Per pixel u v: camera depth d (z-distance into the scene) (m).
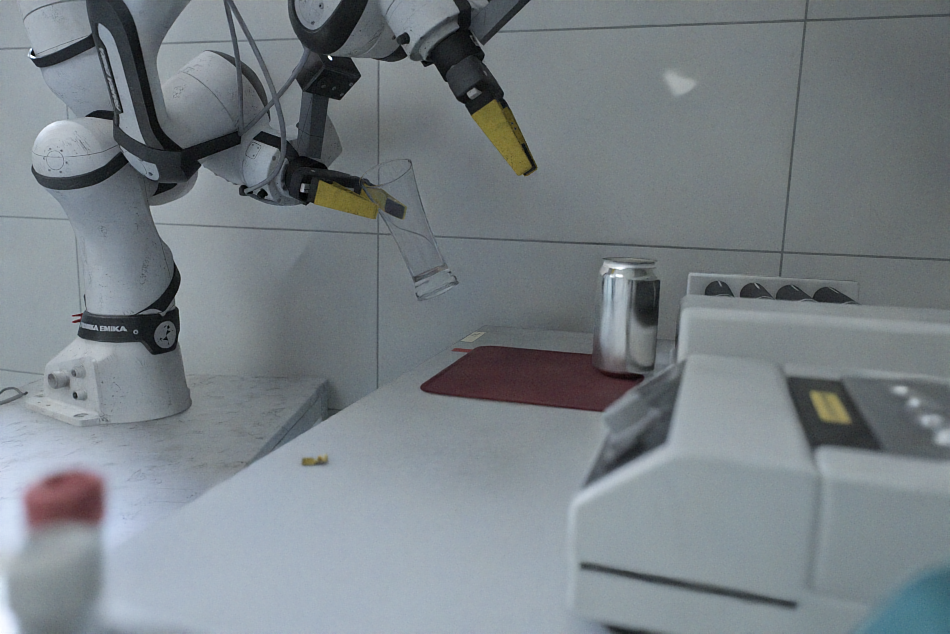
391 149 1.127
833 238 0.969
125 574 0.355
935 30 0.901
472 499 0.453
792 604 0.279
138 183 0.903
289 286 1.216
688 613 0.293
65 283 1.350
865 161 0.945
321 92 0.885
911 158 0.929
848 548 0.269
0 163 1.349
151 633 0.195
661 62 0.996
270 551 0.381
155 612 0.324
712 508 0.283
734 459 0.279
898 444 0.291
